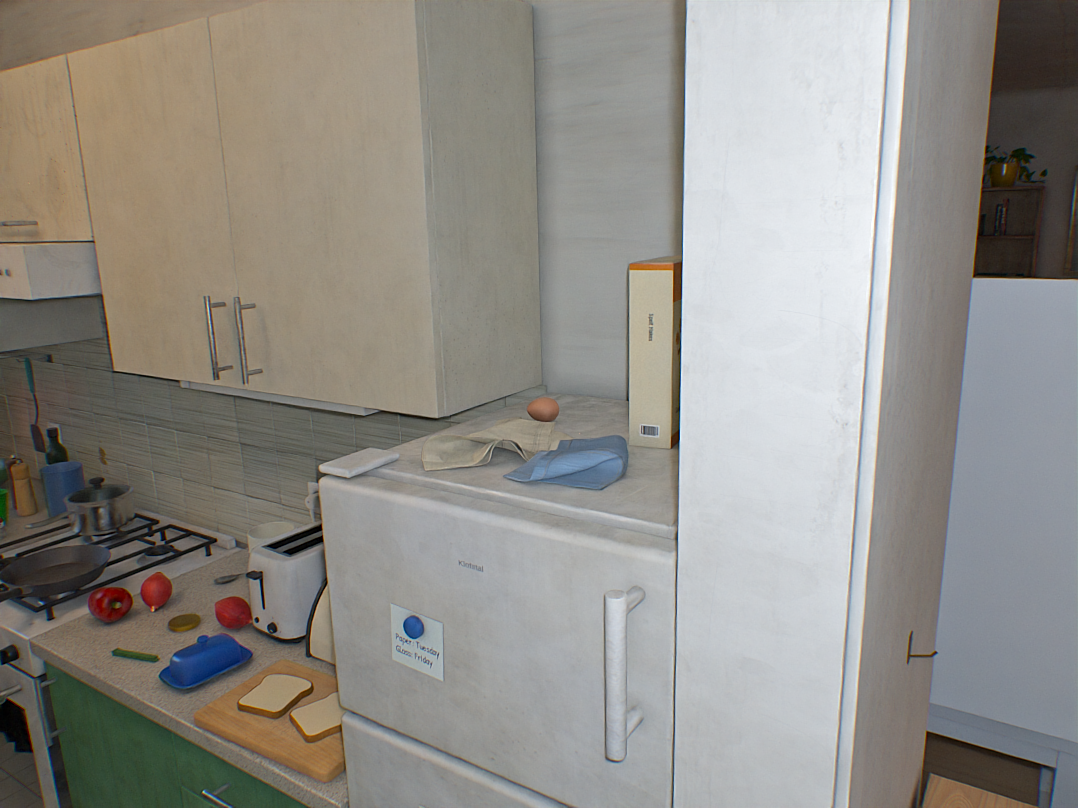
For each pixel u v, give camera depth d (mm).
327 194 1380
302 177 1405
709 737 772
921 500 1032
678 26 1310
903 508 901
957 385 1262
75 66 1711
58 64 1744
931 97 764
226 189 1525
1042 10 2903
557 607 913
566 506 958
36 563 2049
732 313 670
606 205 1449
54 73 1760
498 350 1470
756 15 610
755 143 631
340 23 1284
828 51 588
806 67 599
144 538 2252
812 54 595
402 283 1328
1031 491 1513
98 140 1721
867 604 682
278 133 1414
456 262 1342
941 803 1383
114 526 2305
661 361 1150
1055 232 4925
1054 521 1502
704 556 733
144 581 1907
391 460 1142
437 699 1058
